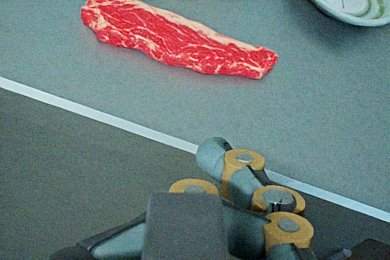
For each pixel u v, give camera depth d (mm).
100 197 445
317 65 389
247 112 341
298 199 161
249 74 355
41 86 303
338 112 368
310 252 134
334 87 381
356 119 369
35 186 453
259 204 157
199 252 80
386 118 379
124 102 315
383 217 330
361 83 393
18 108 314
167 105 324
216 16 386
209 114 331
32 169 428
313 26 414
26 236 554
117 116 308
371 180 341
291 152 334
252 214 137
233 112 338
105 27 332
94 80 318
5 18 323
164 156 324
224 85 349
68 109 304
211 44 352
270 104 352
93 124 311
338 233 409
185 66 345
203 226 86
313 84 376
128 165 392
